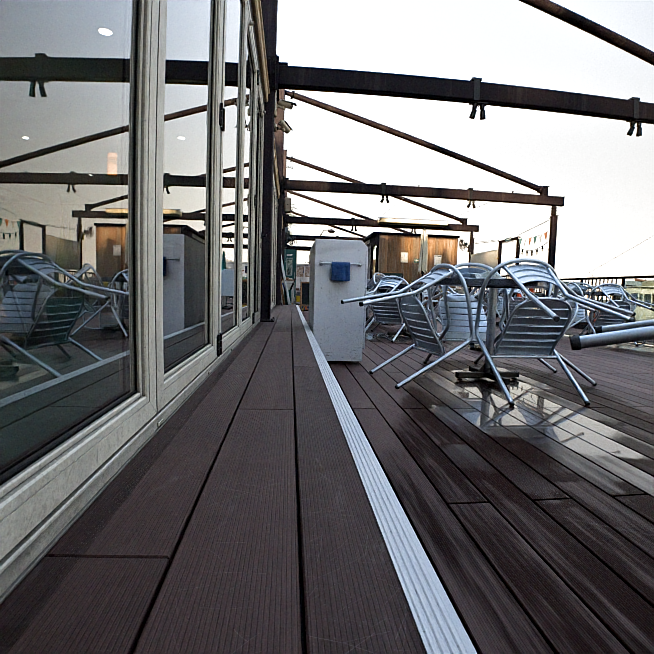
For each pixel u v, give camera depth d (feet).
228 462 2.623
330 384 4.876
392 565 1.656
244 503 2.121
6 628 1.235
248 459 2.682
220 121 5.494
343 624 1.341
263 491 2.257
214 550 1.719
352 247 11.189
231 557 1.678
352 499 2.198
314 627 1.325
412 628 1.328
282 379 5.124
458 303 11.556
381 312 18.206
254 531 1.872
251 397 4.230
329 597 1.467
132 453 2.640
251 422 3.435
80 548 1.678
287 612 1.388
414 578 1.562
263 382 4.928
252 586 1.511
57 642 1.203
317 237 58.002
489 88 14.342
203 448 2.839
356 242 11.185
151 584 1.493
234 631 1.296
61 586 1.448
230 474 2.453
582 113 14.862
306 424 3.428
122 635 1.252
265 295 14.205
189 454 2.726
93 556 1.641
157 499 2.122
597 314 20.942
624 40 14.551
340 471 2.543
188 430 3.187
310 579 1.561
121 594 1.432
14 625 1.251
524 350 8.643
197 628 1.300
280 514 2.027
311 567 1.633
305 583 1.539
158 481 2.323
